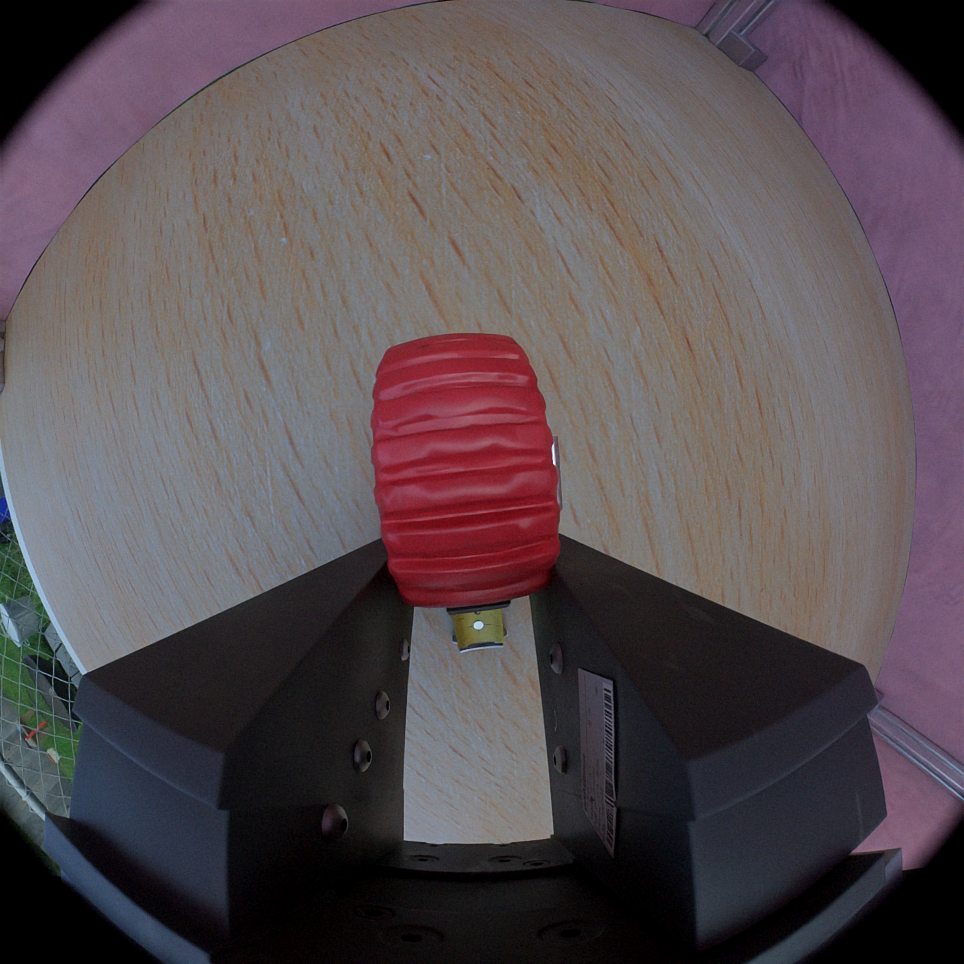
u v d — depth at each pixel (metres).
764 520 0.154
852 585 0.184
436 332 0.124
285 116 0.094
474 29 0.090
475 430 0.056
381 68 0.093
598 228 0.123
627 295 0.129
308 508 0.128
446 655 0.143
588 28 0.092
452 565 0.059
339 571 0.062
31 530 0.101
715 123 0.115
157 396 0.112
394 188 0.112
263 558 0.128
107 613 0.120
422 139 0.108
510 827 0.174
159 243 0.097
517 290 0.125
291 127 0.097
